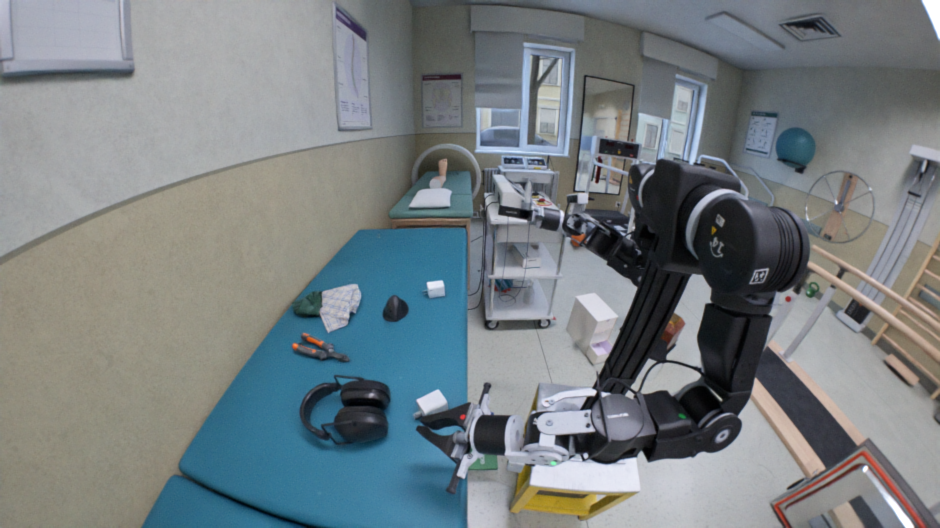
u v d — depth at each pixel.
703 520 0.577
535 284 2.008
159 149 0.345
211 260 0.539
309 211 1.055
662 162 0.325
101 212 0.234
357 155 1.539
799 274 0.148
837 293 1.493
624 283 2.255
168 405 0.353
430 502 0.357
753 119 2.503
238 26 0.457
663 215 0.324
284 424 0.459
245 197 0.661
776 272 0.158
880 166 0.850
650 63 2.618
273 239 0.818
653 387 1.247
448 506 0.352
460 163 3.474
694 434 0.200
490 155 3.417
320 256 1.168
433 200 1.840
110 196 0.249
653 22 2.091
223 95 0.494
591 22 2.436
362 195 1.677
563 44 2.628
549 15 2.372
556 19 2.393
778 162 2.242
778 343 1.339
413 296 0.925
